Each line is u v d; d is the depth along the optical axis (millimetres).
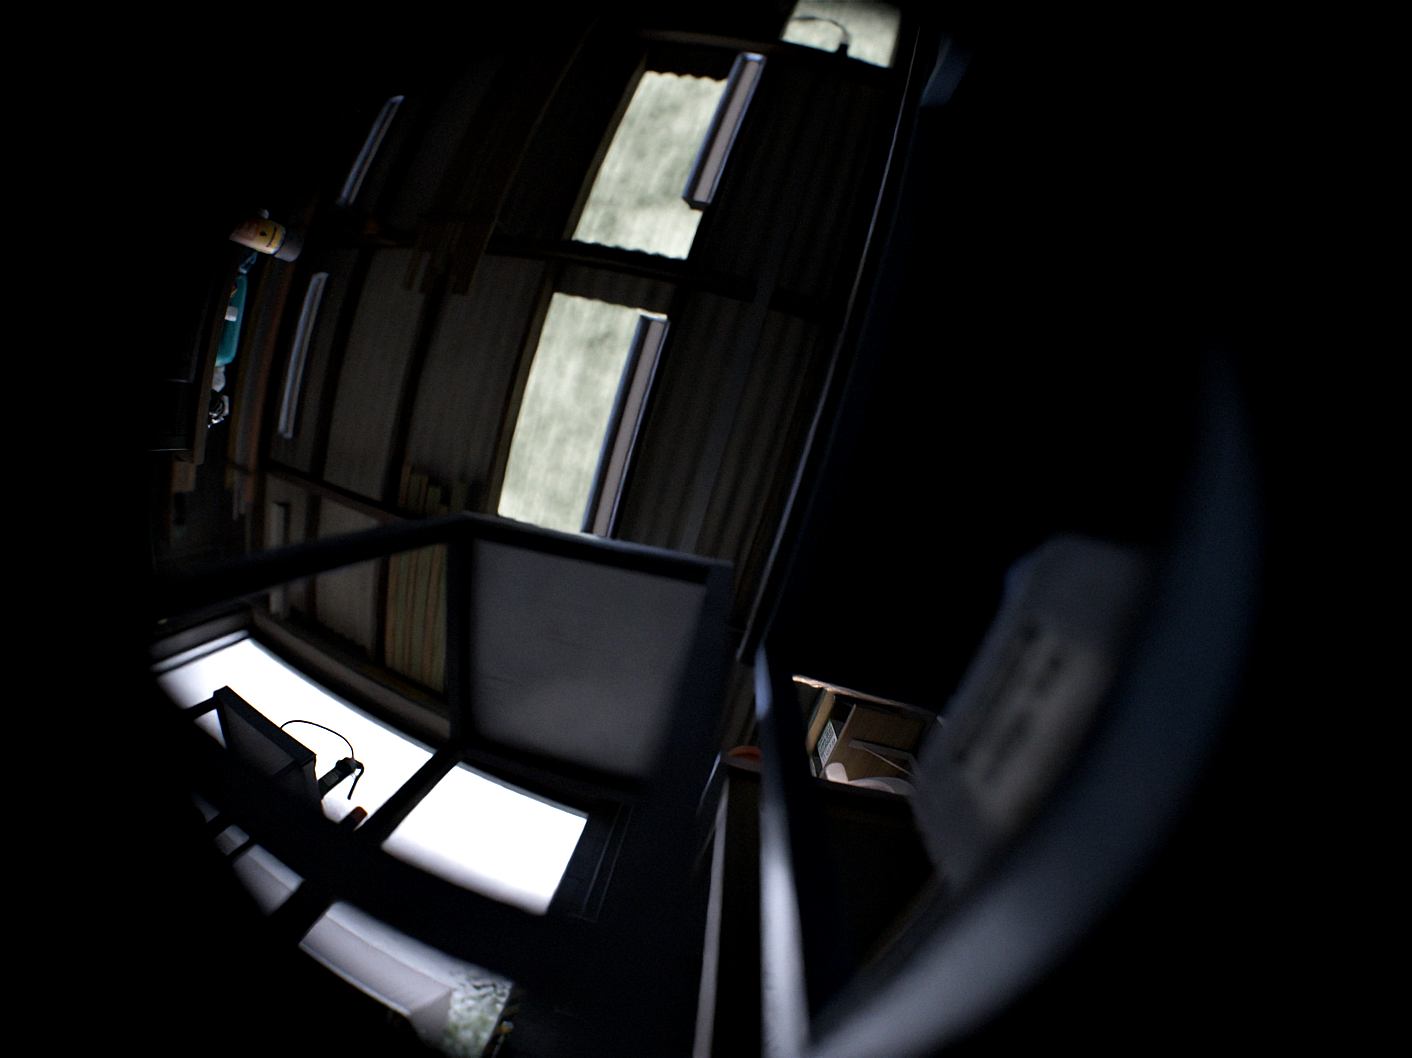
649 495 3330
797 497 719
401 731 3379
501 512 3421
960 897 120
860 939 868
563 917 106
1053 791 109
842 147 2711
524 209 2979
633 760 728
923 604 735
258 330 2642
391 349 3255
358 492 3525
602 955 95
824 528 680
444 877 106
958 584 723
